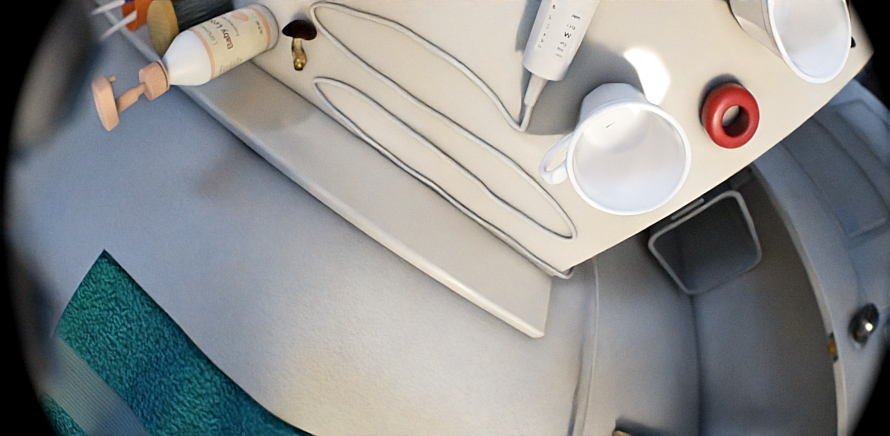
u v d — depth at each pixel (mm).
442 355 273
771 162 453
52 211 87
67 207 103
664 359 519
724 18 118
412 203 314
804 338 353
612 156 230
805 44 71
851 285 165
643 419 388
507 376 298
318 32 236
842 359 124
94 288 68
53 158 92
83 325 57
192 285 174
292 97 288
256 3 218
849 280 173
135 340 81
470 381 273
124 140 165
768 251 600
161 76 142
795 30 76
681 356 584
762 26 78
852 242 194
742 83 143
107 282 76
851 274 173
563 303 405
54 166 93
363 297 259
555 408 308
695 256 769
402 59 240
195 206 200
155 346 88
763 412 358
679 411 473
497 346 311
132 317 84
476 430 247
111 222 138
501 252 352
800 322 388
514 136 264
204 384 95
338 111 298
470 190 327
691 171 217
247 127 241
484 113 257
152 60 198
